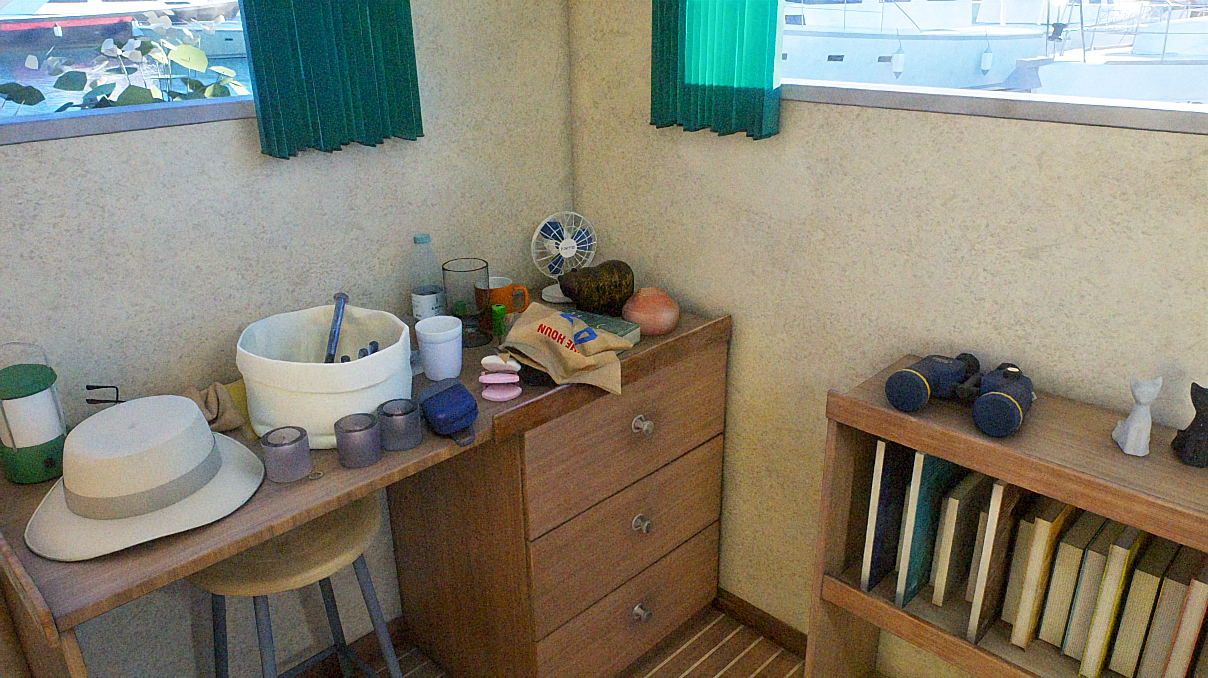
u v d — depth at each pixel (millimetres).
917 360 1502
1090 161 1244
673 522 1828
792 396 1750
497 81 1802
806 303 1662
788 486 1825
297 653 1810
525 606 1581
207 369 1513
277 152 1451
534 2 1818
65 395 1359
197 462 1151
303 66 1464
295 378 1261
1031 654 1333
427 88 1686
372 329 1502
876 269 1536
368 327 1502
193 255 1446
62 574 1043
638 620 1828
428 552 1803
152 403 1181
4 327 1275
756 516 1916
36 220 1270
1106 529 1303
